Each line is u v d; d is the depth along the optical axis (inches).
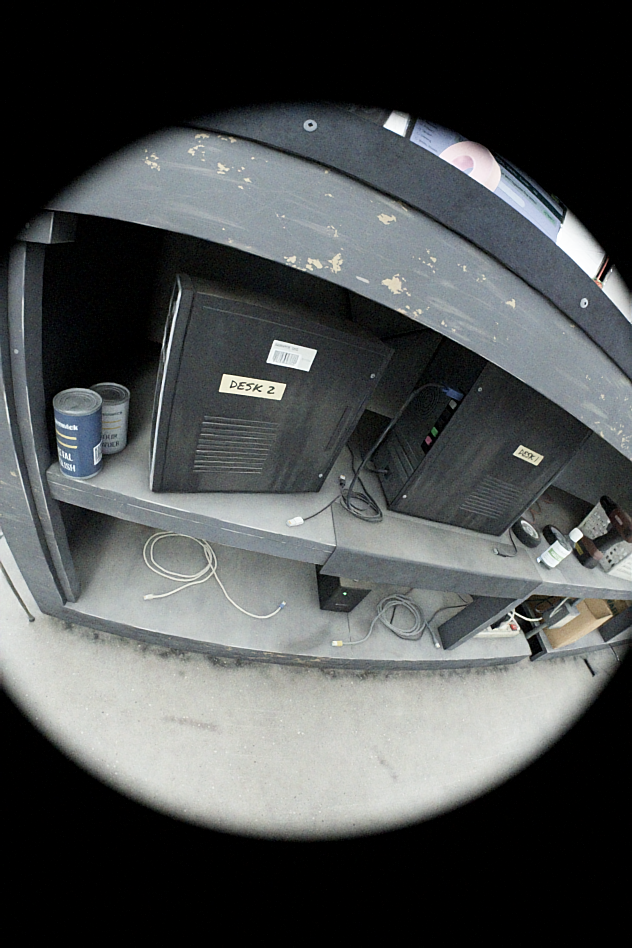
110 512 18.20
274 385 16.16
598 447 48.85
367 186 8.05
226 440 17.49
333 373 16.98
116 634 27.13
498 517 27.04
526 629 48.16
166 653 28.06
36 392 13.10
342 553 20.79
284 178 7.87
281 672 30.91
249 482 20.41
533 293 9.99
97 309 22.18
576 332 10.82
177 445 16.49
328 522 22.03
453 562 23.38
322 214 8.63
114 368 27.10
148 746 20.82
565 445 22.12
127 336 30.57
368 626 34.98
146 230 24.42
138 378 27.25
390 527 23.92
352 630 33.88
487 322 10.84
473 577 23.94
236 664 29.94
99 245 18.34
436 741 28.94
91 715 20.73
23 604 22.29
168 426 15.50
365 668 33.68
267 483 21.08
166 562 32.06
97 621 25.46
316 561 21.63
